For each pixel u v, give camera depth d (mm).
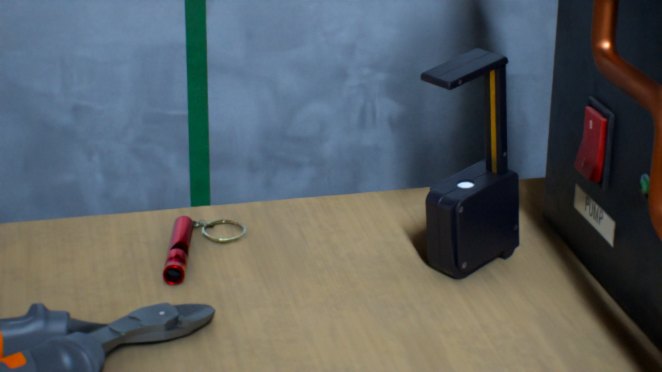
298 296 657
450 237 661
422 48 1036
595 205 670
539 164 1098
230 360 598
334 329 626
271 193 1048
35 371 551
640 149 615
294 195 1054
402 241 718
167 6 975
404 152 1064
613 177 647
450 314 642
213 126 1017
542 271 687
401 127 1055
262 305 647
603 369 596
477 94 1061
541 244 717
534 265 693
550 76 1072
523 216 751
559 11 700
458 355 605
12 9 948
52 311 596
